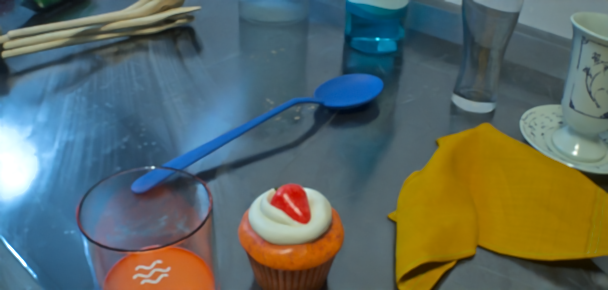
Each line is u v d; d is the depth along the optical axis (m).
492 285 0.423
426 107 0.667
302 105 0.658
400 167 0.557
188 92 0.676
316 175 0.541
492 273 0.434
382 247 0.458
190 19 0.855
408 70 0.754
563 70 0.754
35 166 0.533
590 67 0.514
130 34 0.819
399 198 0.491
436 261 0.440
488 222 0.484
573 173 0.474
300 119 0.630
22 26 0.866
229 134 0.558
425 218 0.452
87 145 0.569
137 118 0.620
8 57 0.721
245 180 0.529
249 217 0.393
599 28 0.552
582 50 0.516
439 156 0.503
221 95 0.672
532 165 0.484
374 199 0.512
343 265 0.439
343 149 0.581
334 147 0.584
